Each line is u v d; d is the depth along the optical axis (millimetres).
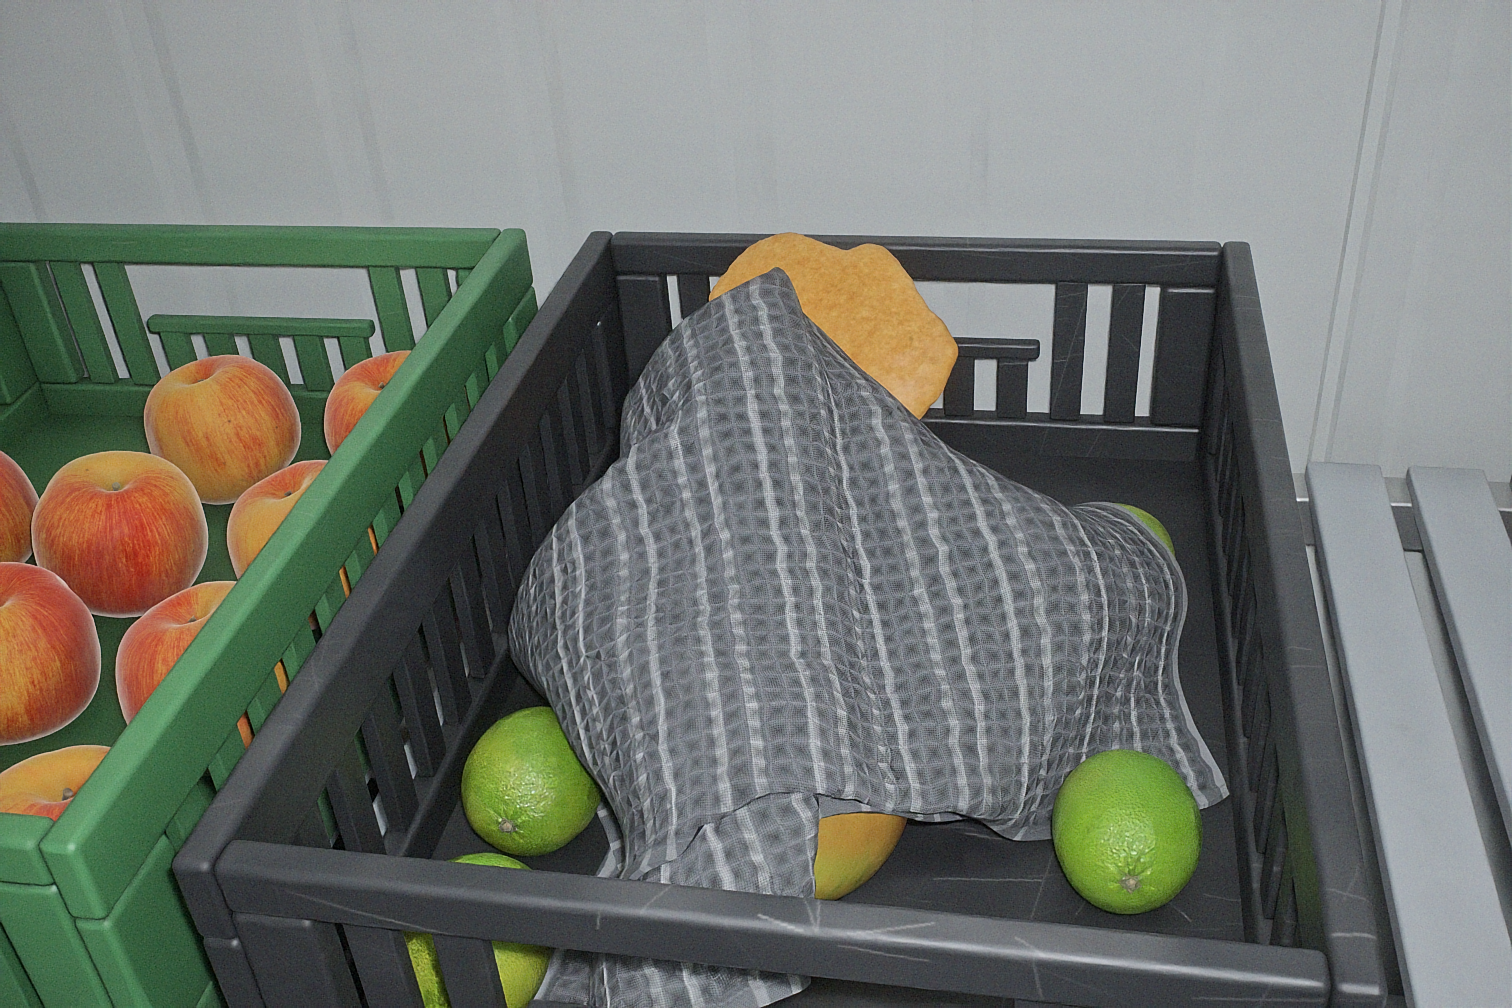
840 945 359
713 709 459
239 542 615
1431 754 558
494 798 504
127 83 756
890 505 529
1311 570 786
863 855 472
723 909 366
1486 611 624
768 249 675
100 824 409
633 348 732
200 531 659
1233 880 500
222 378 705
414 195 761
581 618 511
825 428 529
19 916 419
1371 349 712
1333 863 365
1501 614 622
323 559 531
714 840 443
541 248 765
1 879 411
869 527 529
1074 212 701
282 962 406
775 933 361
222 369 712
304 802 439
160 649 542
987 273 675
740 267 679
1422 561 771
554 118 724
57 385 814
